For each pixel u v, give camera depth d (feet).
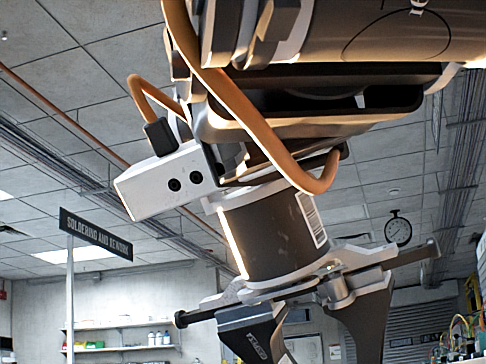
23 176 15.164
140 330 24.846
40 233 20.255
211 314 1.199
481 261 12.090
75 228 16.067
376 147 14.964
